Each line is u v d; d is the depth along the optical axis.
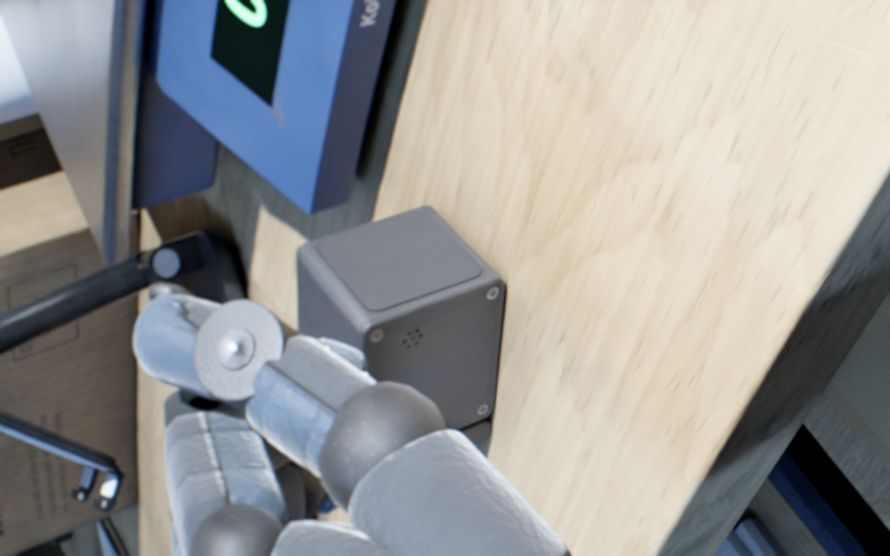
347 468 0.207
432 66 0.316
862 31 0.219
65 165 0.399
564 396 0.316
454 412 0.330
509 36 0.290
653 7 0.253
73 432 0.593
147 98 0.365
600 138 0.277
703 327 0.271
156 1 0.334
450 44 0.308
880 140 0.224
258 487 0.210
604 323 0.295
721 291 0.264
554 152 0.290
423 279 0.308
